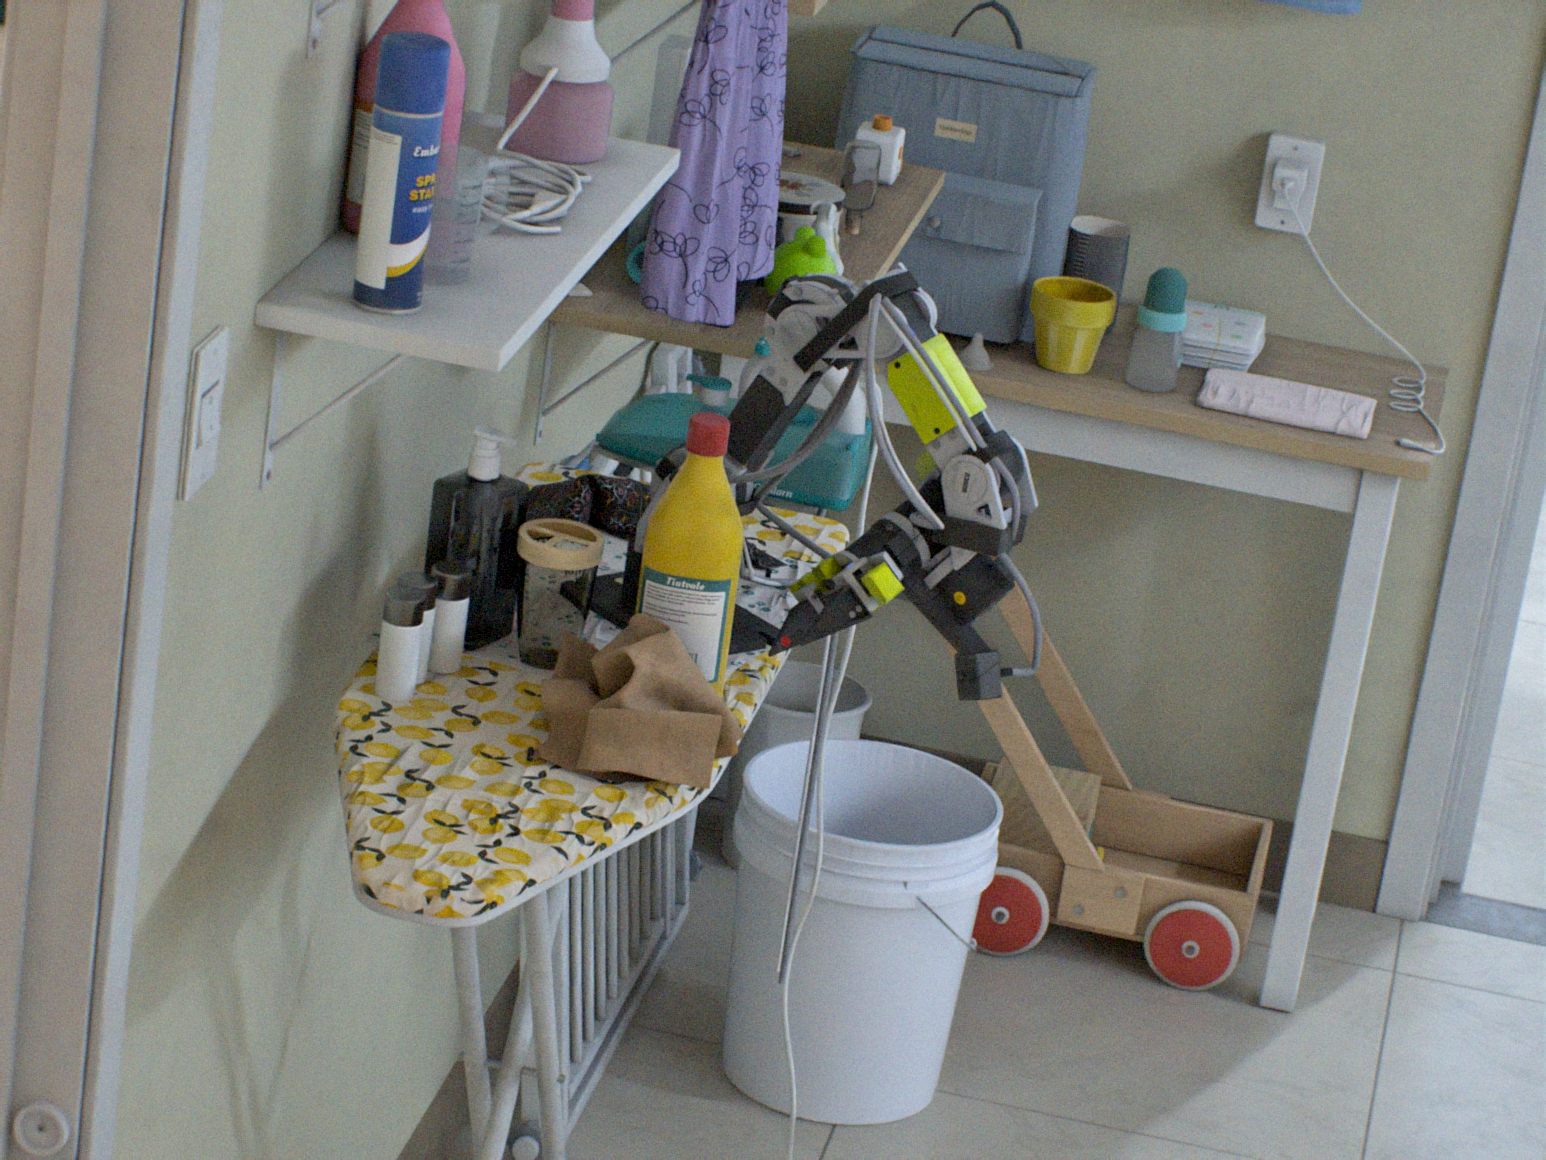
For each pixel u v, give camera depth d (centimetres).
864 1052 522.0
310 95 361.6
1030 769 567.0
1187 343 560.7
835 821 540.9
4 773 342.7
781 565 432.7
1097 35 572.6
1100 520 593.4
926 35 566.7
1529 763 660.5
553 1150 423.5
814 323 397.8
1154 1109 540.6
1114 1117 537.3
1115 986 570.9
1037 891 570.1
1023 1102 537.7
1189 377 557.7
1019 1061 547.7
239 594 370.9
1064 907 572.2
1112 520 593.0
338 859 426.7
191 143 326.7
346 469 399.1
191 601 356.5
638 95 499.4
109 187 326.9
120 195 327.0
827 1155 518.7
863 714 583.1
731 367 556.5
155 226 327.2
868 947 516.3
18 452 335.2
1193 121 573.7
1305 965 584.5
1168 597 595.0
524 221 386.0
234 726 377.8
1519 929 603.3
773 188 448.1
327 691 408.7
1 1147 353.5
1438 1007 578.1
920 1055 526.3
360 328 356.7
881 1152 521.1
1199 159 575.2
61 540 336.8
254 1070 409.4
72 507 335.8
